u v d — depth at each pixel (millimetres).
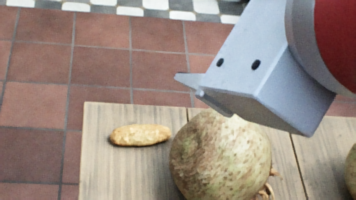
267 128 906
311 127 320
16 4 2259
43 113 1892
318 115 321
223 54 377
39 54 2082
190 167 718
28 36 2140
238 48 361
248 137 714
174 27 2304
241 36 368
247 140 711
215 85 359
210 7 2433
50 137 1827
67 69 2050
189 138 736
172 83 2079
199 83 384
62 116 1895
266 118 342
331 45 265
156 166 822
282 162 862
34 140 1809
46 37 2151
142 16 2323
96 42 2173
